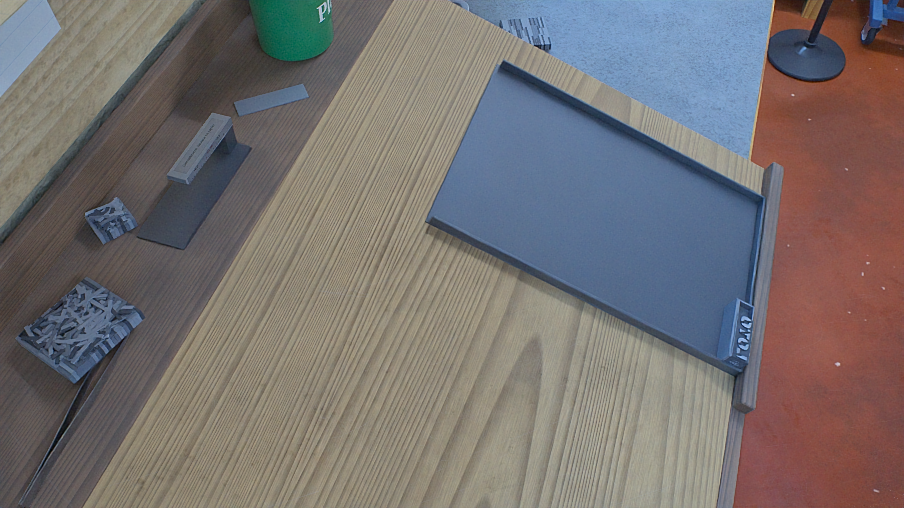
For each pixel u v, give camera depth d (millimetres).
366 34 839
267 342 642
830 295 2066
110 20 672
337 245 706
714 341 791
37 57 605
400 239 730
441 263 732
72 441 570
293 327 656
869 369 1939
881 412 1871
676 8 1310
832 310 2039
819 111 2471
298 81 795
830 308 2042
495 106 846
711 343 788
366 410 642
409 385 665
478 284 734
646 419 724
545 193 811
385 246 721
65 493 548
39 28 598
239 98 781
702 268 832
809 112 2468
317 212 715
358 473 616
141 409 586
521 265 752
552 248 780
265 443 604
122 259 665
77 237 679
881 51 2641
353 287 691
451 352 692
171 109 766
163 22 743
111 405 587
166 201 698
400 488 621
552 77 899
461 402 672
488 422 672
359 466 619
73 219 670
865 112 2469
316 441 617
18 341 610
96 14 654
